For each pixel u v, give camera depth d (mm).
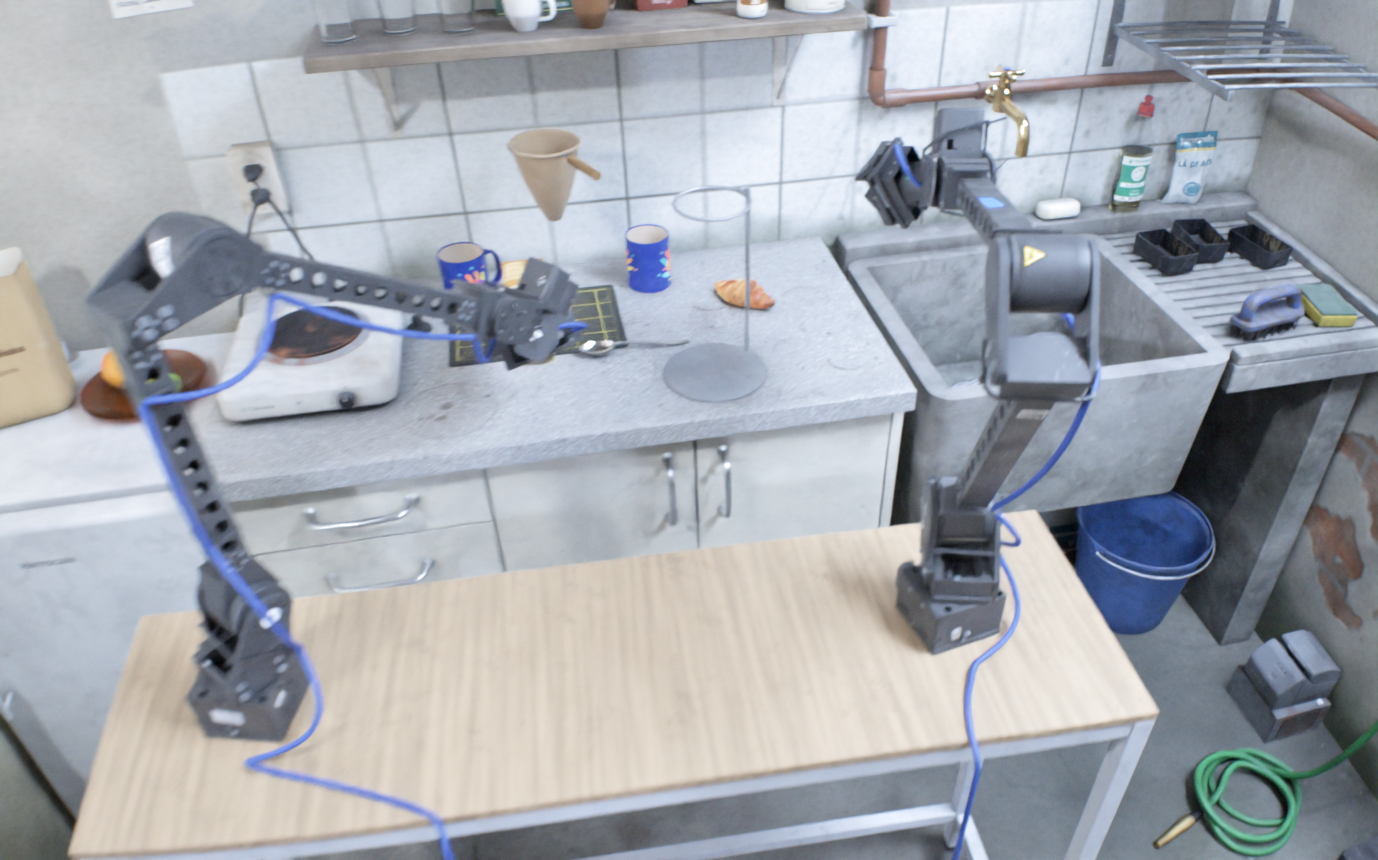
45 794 1828
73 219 1719
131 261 898
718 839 1810
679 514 1709
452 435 1522
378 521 1537
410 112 1730
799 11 1600
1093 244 852
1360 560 1964
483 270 1777
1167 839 1908
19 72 1550
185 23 1572
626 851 1938
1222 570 2260
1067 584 1305
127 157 1678
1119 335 1976
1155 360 1700
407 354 1702
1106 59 1916
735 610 1278
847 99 1868
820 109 1869
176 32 1577
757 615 1270
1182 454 1821
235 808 1068
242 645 1064
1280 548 2122
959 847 1201
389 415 1565
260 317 1692
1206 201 2117
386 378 1549
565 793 1078
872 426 1674
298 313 1679
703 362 1658
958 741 1121
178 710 1171
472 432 1527
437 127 1754
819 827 1825
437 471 1506
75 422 1650
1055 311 869
